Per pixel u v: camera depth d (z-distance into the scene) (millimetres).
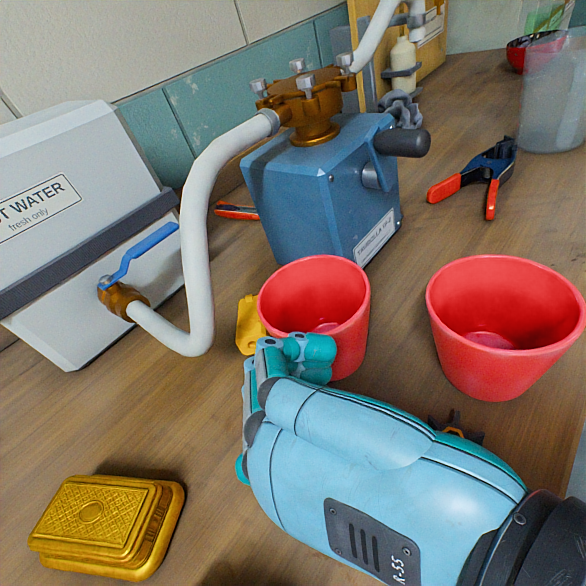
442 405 311
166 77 611
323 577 244
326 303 385
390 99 810
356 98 873
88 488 291
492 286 313
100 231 408
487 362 245
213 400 372
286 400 153
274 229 448
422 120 799
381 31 419
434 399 317
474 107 783
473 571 110
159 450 343
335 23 881
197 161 289
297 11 782
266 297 335
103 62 537
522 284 296
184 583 260
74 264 396
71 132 362
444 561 118
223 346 426
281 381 161
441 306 313
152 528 271
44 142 348
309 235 409
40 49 481
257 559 260
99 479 296
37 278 373
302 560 253
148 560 263
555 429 277
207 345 300
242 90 734
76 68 515
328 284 368
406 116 752
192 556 271
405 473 127
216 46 663
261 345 201
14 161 336
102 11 520
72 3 493
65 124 360
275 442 158
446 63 1084
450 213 516
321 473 143
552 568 97
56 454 369
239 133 314
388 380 341
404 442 132
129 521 263
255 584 250
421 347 360
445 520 117
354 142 364
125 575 262
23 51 470
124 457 347
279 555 258
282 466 153
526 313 305
